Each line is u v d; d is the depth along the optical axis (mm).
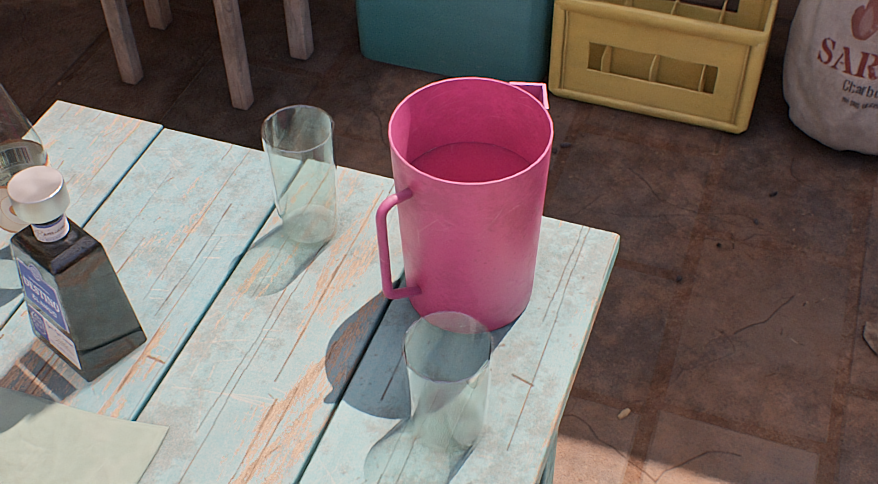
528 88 902
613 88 2256
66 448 880
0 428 893
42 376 930
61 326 892
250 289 995
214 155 1119
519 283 931
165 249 1030
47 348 951
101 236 1042
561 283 996
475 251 877
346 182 1090
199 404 910
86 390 920
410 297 973
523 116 912
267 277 1005
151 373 931
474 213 845
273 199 1074
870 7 1936
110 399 914
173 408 907
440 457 872
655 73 2283
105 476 861
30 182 830
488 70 2320
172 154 1121
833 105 2081
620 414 1764
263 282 1001
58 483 858
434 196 841
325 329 963
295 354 944
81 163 1114
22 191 824
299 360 940
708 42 2110
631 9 2116
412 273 936
